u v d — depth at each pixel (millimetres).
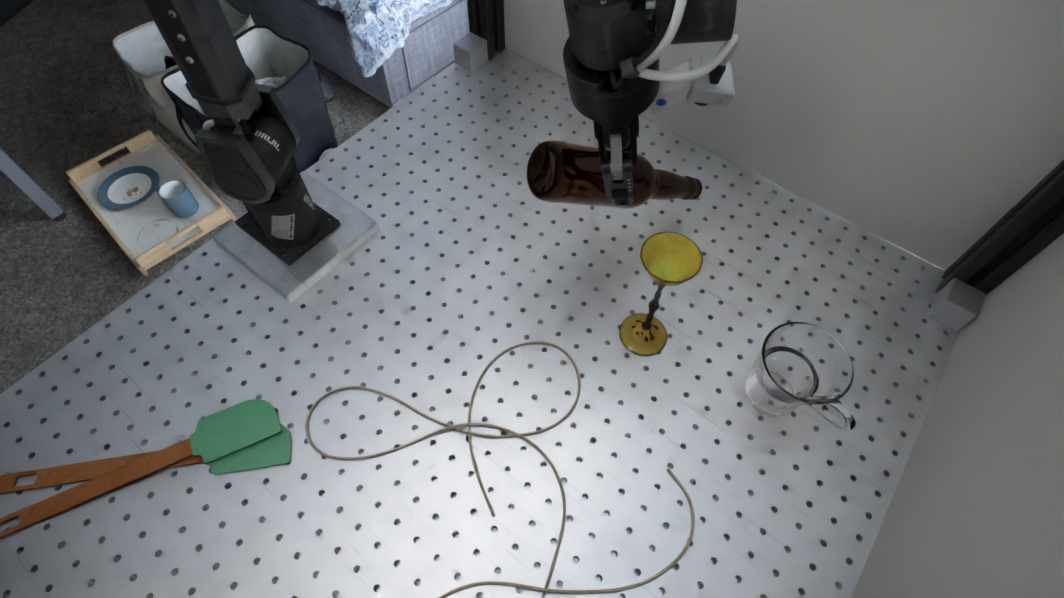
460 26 2118
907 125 619
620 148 486
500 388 610
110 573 506
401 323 650
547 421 592
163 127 2082
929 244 697
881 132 641
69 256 1766
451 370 620
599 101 453
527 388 611
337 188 756
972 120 575
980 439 467
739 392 614
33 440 567
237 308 655
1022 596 316
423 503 545
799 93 670
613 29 398
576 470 566
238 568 511
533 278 687
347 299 665
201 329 639
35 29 2382
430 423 588
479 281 683
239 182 570
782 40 641
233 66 500
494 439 580
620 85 429
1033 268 573
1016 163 577
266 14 2229
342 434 581
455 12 2057
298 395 600
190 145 1974
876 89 614
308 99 1801
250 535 526
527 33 874
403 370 619
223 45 482
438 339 640
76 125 2078
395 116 834
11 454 559
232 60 497
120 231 1788
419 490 552
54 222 1836
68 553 513
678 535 535
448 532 532
